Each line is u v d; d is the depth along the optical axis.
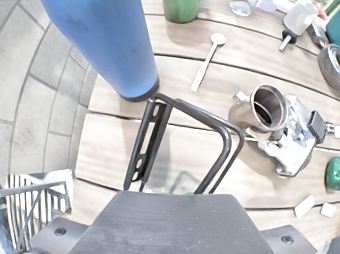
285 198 0.223
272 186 0.229
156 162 0.245
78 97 0.835
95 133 0.257
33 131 0.515
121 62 0.142
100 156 0.250
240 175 0.236
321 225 0.201
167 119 0.137
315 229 0.201
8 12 0.263
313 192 0.219
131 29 0.114
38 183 0.769
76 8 0.071
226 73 0.266
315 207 0.213
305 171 0.228
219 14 0.295
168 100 0.103
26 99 0.460
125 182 0.129
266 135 0.192
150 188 0.238
